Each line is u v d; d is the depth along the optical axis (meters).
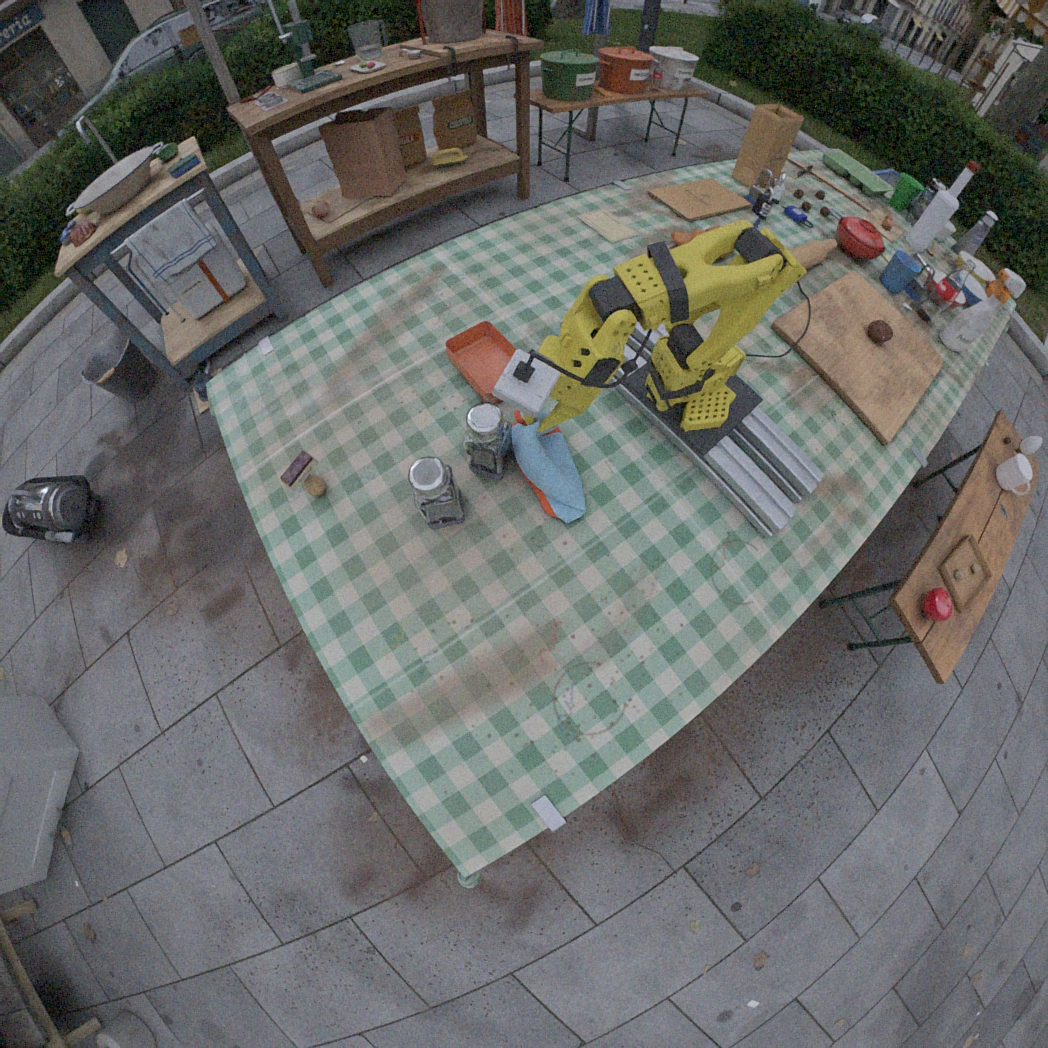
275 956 0.834
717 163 0.776
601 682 0.443
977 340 0.632
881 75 1.542
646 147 1.990
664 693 0.438
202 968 0.783
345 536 0.492
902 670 1.097
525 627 0.461
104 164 1.579
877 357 0.568
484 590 0.473
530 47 0.992
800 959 0.815
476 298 0.604
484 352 0.569
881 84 1.587
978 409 1.436
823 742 1.045
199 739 1.048
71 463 1.359
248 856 0.943
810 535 0.490
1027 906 0.714
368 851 0.972
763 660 1.128
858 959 0.785
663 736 0.424
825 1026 0.701
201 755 1.033
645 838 0.986
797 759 1.034
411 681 0.443
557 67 1.233
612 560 0.483
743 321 0.315
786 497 0.463
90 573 1.204
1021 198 1.324
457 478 0.513
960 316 0.548
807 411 0.547
